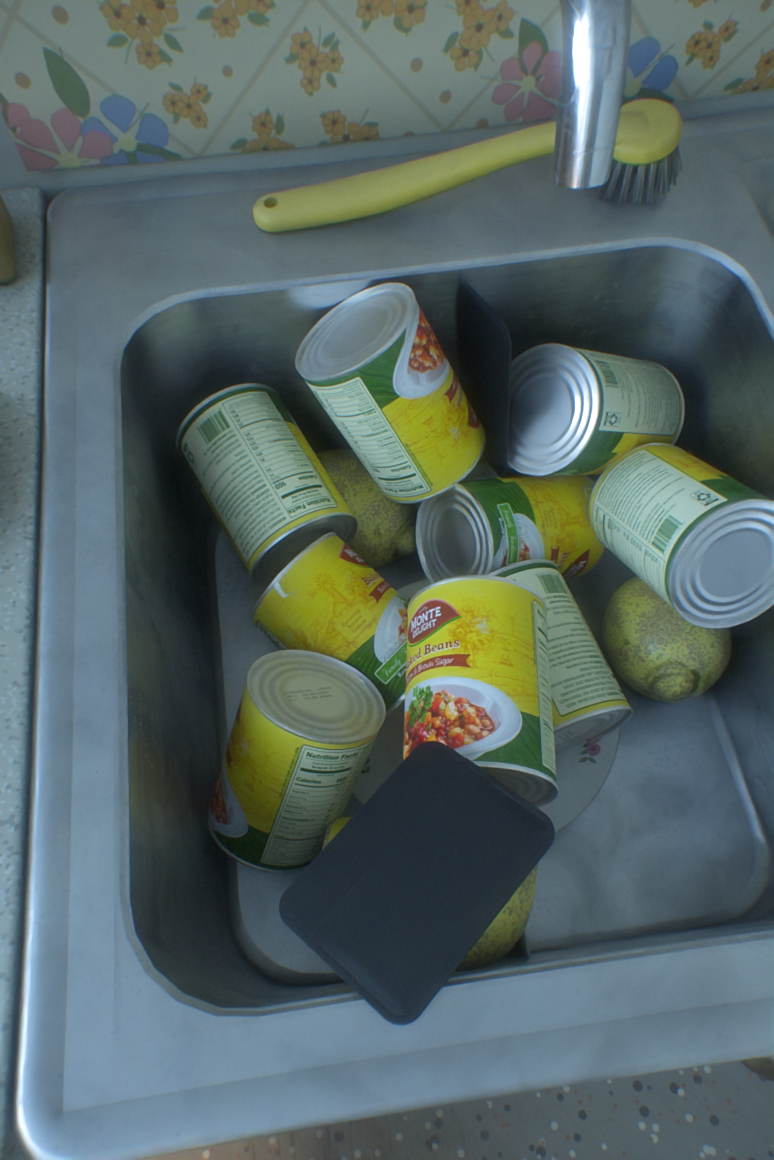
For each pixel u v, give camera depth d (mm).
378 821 330
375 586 466
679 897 472
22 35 419
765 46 477
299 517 456
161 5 415
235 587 567
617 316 506
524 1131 1011
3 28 416
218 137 474
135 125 462
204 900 421
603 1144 1005
